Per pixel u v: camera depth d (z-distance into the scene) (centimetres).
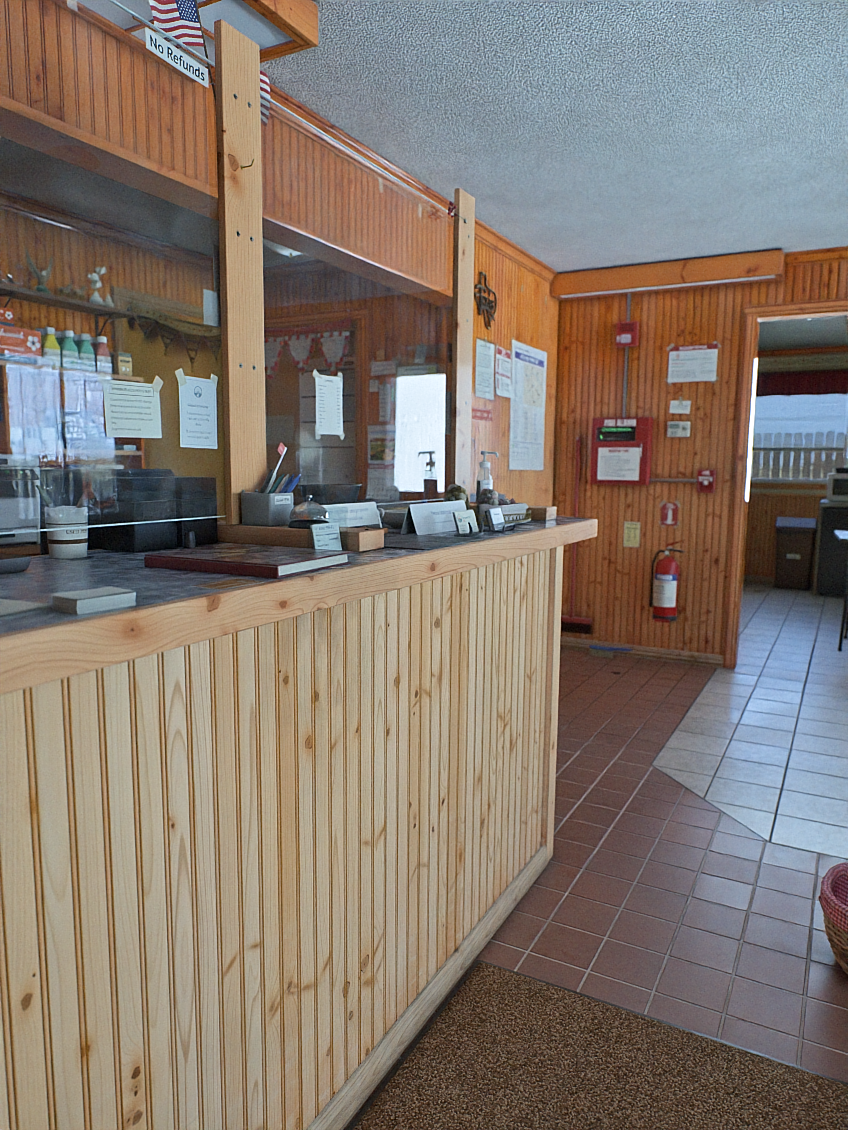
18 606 86.6
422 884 173.8
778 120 275.0
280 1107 132.6
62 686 89.6
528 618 220.6
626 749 348.0
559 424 523.5
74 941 93.3
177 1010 109.4
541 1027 174.3
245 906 120.8
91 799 94.0
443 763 178.9
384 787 156.1
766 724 383.1
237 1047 121.5
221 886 115.6
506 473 457.6
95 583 107.6
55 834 90.0
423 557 146.3
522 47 228.4
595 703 414.2
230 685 114.2
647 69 240.4
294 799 129.9
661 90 253.8
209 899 113.5
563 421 522.0
